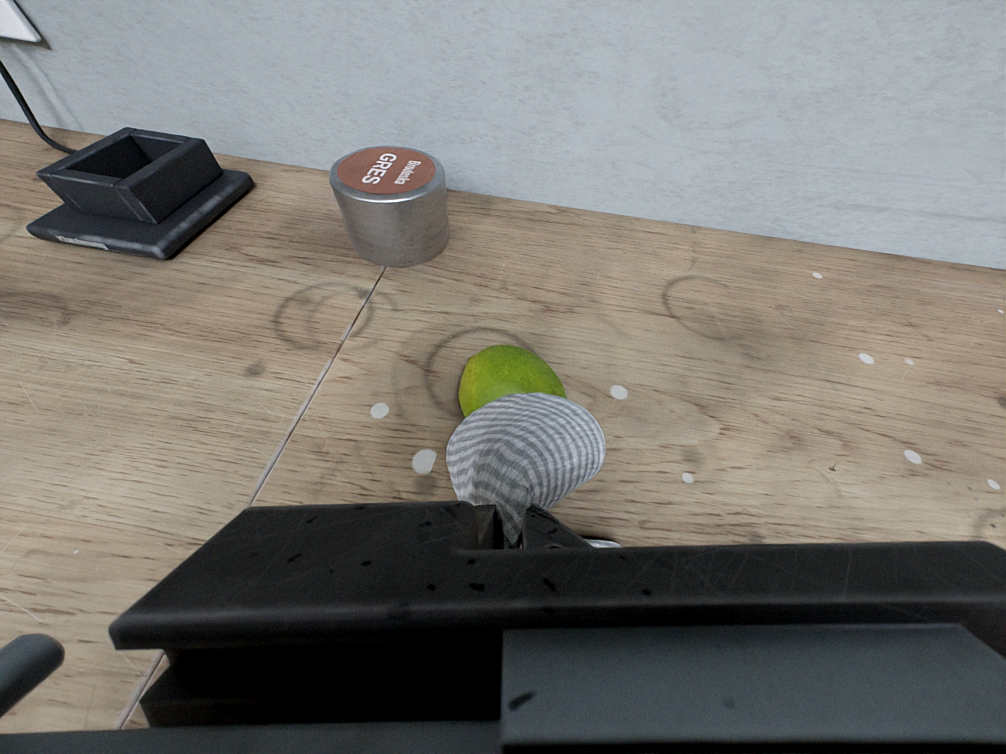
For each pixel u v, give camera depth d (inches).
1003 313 12.60
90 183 10.52
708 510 7.93
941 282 13.43
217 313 10.28
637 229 14.22
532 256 12.78
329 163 15.16
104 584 6.46
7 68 14.23
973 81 10.28
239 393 8.84
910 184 12.50
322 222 13.12
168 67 13.24
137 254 11.08
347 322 10.41
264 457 7.96
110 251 11.47
